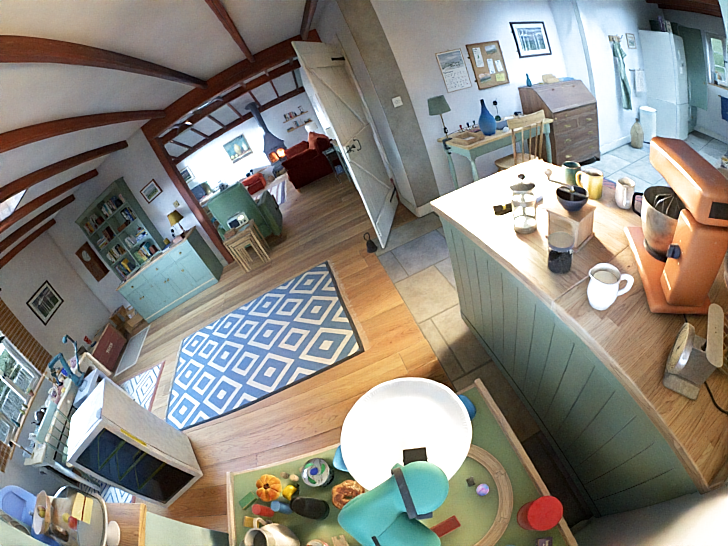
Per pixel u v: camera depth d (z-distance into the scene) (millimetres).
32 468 1175
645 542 171
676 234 342
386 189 3027
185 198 3349
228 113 6315
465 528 537
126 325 3787
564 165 897
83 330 3092
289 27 2170
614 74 1984
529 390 1001
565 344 636
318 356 2003
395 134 2420
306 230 3813
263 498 757
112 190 2916
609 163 2405
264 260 3618
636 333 426
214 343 2619
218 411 1905
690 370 265
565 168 866
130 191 3023
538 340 792
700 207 242
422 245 2557
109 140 2152
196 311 3333
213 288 3636
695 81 1312
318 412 1645
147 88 1679
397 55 1996
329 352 1995
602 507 527
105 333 3210
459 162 2713
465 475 660
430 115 2220
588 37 1700
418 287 2167
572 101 2075
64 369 1796
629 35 1614
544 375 823
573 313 548
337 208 3995
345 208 3882
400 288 2237
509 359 1118
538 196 903
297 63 5231
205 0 838
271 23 1836
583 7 1465
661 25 1118
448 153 2456
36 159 1043
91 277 3442
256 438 1625
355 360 1863
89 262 3191
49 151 1149
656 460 299
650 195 484
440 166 2696
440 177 2764
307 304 2525
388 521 260
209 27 1311
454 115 2416
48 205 2064
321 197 4657
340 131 2130
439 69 2128
